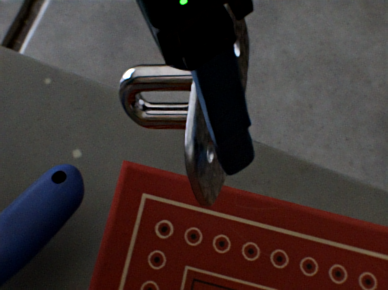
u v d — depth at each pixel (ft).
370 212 1.808
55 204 1.645
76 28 5.314
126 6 5.424
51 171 1.689
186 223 1.774
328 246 1.762
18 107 1.903
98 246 1.739
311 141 4.966
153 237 1.754
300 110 5.075
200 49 1.092
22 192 1.674
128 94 1.501
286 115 5.052
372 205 1.817
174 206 1.793
